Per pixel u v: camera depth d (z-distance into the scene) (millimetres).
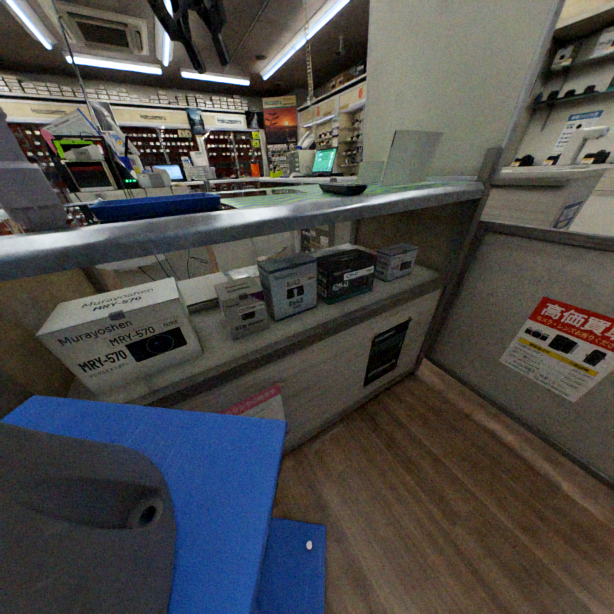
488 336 836
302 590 572
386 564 612
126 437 215
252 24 2572
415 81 730
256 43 2969
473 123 644
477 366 908
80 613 95
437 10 619
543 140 2193
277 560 619
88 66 3341
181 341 476
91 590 101
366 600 562
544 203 1121
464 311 888
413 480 773
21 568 85
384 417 973
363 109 3789
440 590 571
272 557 624
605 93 1829
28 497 100
